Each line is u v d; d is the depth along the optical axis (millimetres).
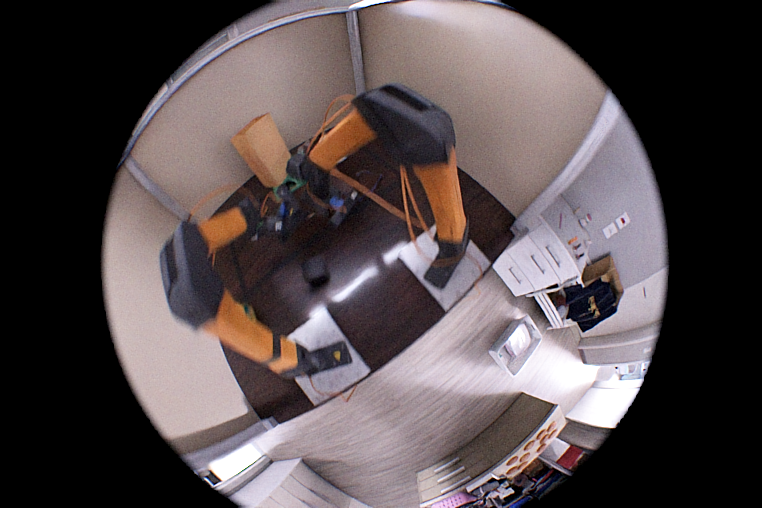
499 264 1238
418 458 815
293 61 332
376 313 474
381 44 337
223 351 423
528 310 1215
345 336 454
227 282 518
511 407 887
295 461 712
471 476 424
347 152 259
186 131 226
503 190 541
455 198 264
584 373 816
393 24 205
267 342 239
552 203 705
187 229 119
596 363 650
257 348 211
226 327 161
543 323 1154
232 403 290
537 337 992
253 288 507
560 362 975
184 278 111
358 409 1028
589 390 641
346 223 573
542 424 458
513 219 563
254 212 346
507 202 559
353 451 863
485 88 292
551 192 342
